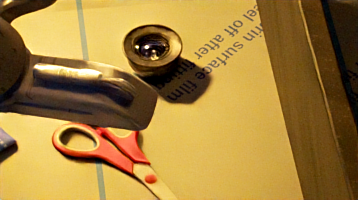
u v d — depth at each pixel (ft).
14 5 1.965
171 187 2.896
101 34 3.187
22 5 1.971
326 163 2.462
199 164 2.936
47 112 2.153
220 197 2.879
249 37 3.180
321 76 2.423
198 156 2.950
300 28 2.554
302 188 2.858
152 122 3.013
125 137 2.946
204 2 3.254
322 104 2.409
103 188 2.895
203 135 2.988
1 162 2.941
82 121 2.171
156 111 3.033
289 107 2.883
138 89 2.059
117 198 2.878
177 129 3.000
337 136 2.334
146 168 2.901
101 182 2.905
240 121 3.014
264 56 3.140
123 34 3.187
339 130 2.343
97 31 3.193
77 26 3.203
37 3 1.976
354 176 2.278
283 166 2.932
